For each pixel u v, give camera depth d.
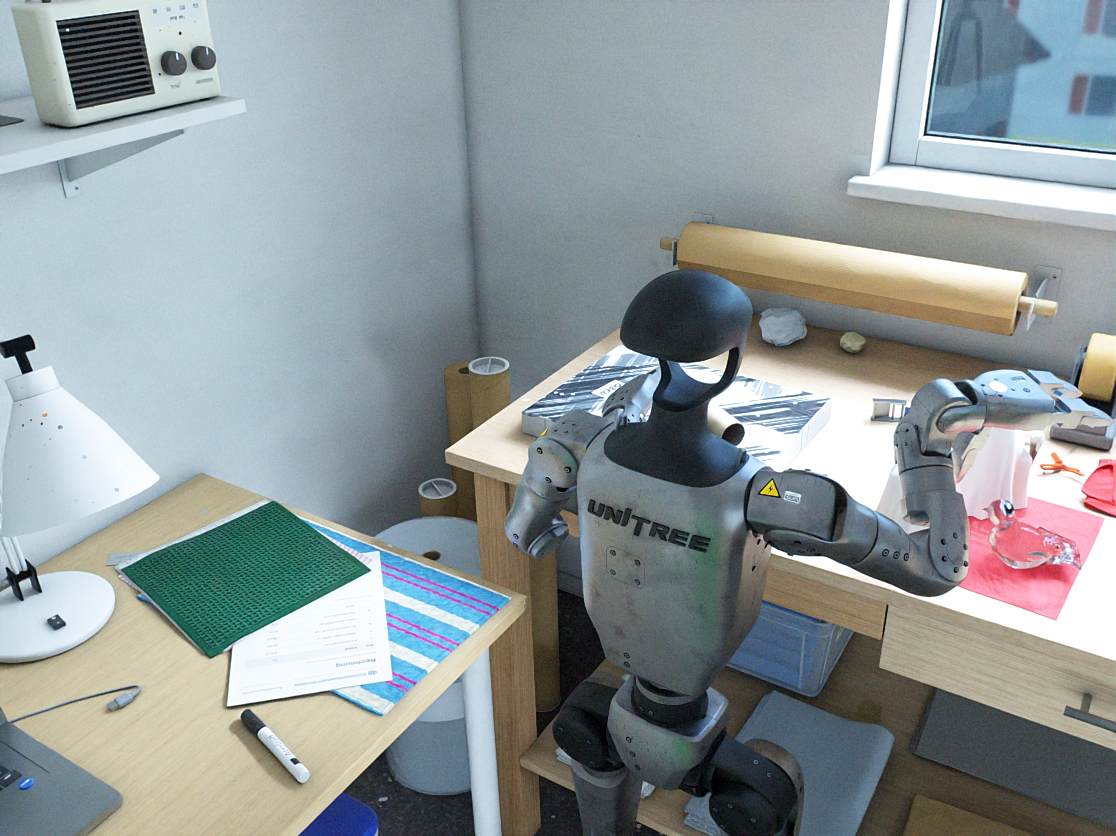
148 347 1.706
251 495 1.780
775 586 1.432
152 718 1.315
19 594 1.487
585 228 2.226
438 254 2.309
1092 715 1.211
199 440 1.845
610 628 1.207
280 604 1.497
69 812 1.167
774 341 1.922
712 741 1.256
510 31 2.127
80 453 1.093
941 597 1.272
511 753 1.906
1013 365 1.843
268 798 1.197
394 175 2.123
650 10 1.947
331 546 1.625
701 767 1.257
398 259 2.196
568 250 2.274
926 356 1.885
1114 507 1.423
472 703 1.564
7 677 1.388
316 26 1.853
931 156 1.885
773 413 1.620
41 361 1.549
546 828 2.053
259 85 1.776
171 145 1.654
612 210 2.171
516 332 2.451
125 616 1.497
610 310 2.279
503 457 1.598
